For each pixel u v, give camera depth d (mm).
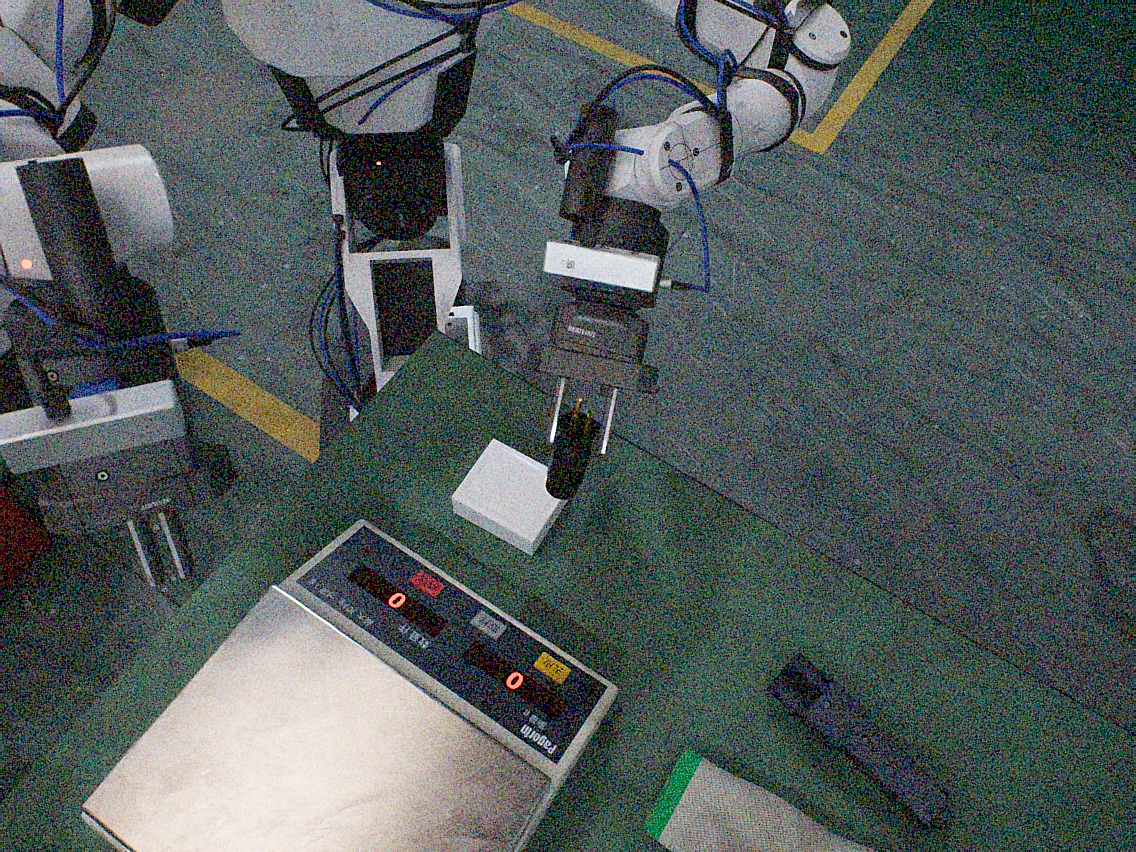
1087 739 821
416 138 1088
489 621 797
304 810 661
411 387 981
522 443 951
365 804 665
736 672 837
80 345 521
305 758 679
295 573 784
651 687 826
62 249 481
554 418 788
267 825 655
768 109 839
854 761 784
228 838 649
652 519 913
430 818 662
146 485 578
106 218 521
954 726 821
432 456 938
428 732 693
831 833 753
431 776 677
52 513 568
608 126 739
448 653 763
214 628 835
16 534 1642
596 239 690
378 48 889
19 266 500
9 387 1433
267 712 695
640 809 772
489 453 899
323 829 655
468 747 689
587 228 682
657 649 845
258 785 668
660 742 801
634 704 817
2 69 661
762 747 803
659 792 780
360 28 866
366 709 700
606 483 932
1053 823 782
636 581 878
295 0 831
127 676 809
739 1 847
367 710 700
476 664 761
